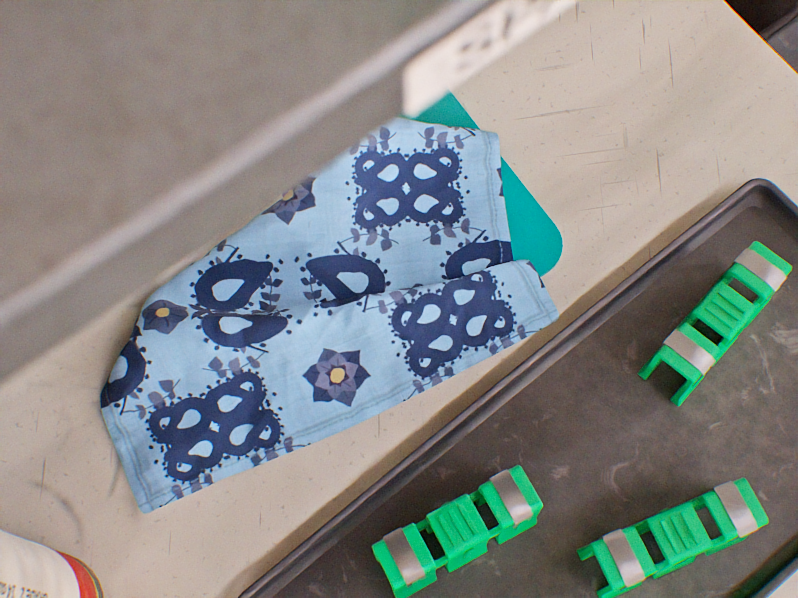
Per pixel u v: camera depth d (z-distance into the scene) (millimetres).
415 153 587
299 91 159
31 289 150
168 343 552
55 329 160
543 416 557
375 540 539
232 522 546
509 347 573
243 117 158
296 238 572
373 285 577
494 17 169
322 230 572
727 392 561
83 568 525
